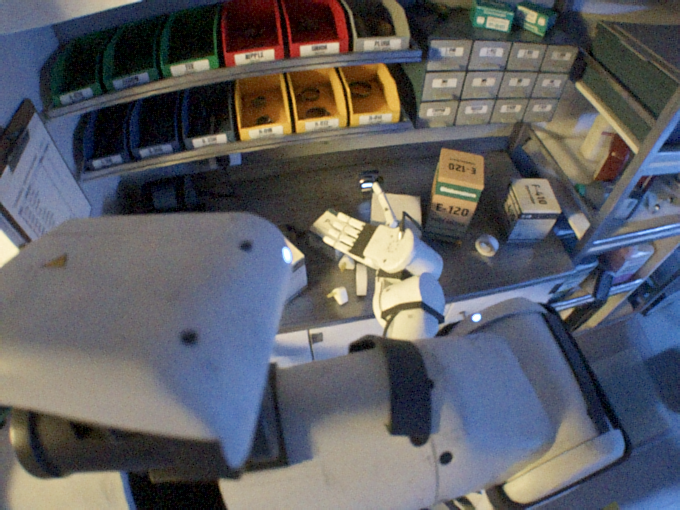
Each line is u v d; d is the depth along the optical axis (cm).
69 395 7.7
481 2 73.9
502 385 21.5
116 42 67.2
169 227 14.6
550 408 21.7
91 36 68.9
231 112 79.2
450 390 19.2
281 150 109.7
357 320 92.9
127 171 78.3
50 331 8.4
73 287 10.4
